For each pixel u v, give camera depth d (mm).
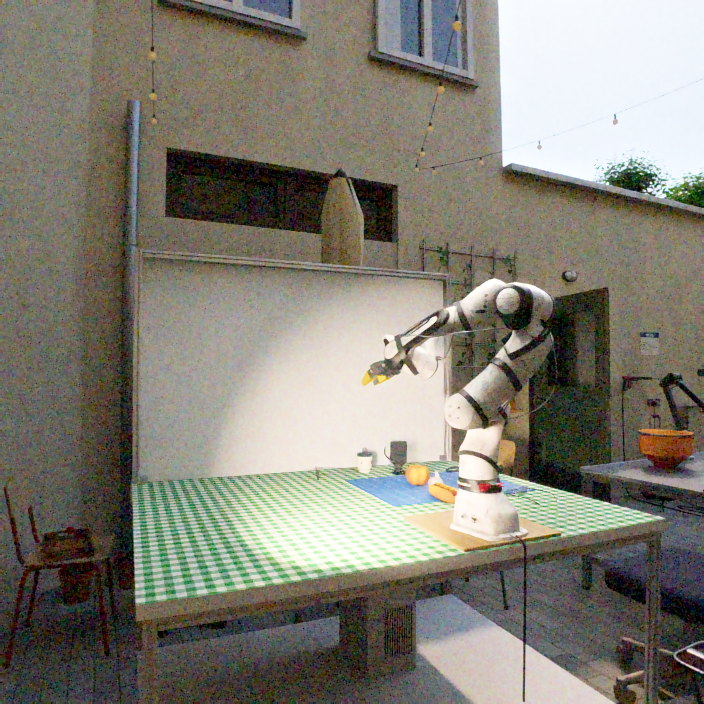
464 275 4807
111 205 3560
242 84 3970
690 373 6214
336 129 4297
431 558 1277
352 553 1314
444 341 2708
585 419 4392
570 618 2833
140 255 2136
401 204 4542
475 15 4958
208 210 3973
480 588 3258
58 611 2892
